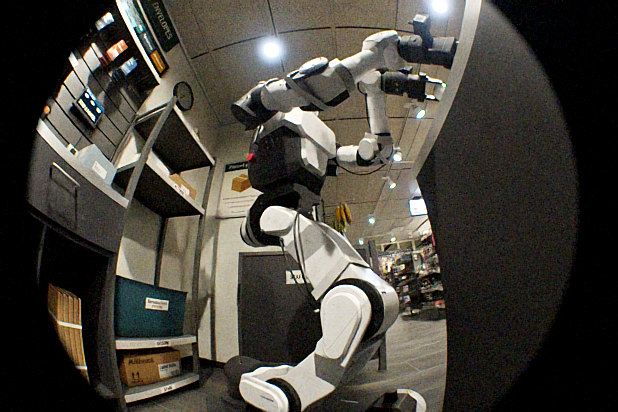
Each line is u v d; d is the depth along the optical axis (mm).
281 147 638
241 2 1084
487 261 247
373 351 406
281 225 558
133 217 994
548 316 83
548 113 86
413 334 1938
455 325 320
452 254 369
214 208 1836
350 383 934
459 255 340
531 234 147
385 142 653
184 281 1437
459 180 330
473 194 289
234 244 1654
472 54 187
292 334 1192
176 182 1066
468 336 262
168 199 1103
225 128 2337
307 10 1224
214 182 1973
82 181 380
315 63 418
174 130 1104
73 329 249
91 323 377
